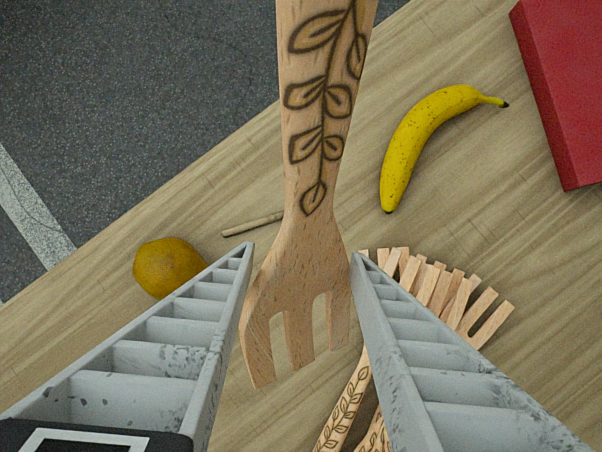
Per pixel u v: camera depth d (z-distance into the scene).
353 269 0.192
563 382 0.519
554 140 0.536
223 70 1.457
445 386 0.110
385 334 0.127
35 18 1.475
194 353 0.108
